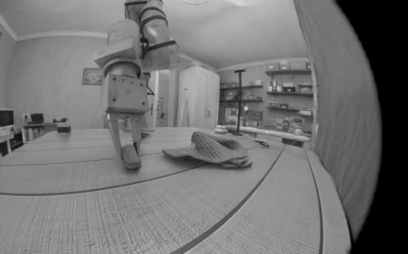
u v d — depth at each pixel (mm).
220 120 3293
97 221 88
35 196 88
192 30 1577
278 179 159
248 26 1125
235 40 1597
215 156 256
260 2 595
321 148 228
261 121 2279
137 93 247
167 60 346
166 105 4847
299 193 105
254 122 2406
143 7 336
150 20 325
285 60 1510
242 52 1930
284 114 1792
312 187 105
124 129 662
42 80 1254
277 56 1566
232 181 173
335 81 90
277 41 1149
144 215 106
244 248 60
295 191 113
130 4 342
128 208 113
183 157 257
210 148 273
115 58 219
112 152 293
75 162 207
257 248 55
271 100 2013
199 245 71
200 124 2381
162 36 326
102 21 1252
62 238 57
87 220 85
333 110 129
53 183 125
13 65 823
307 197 89
